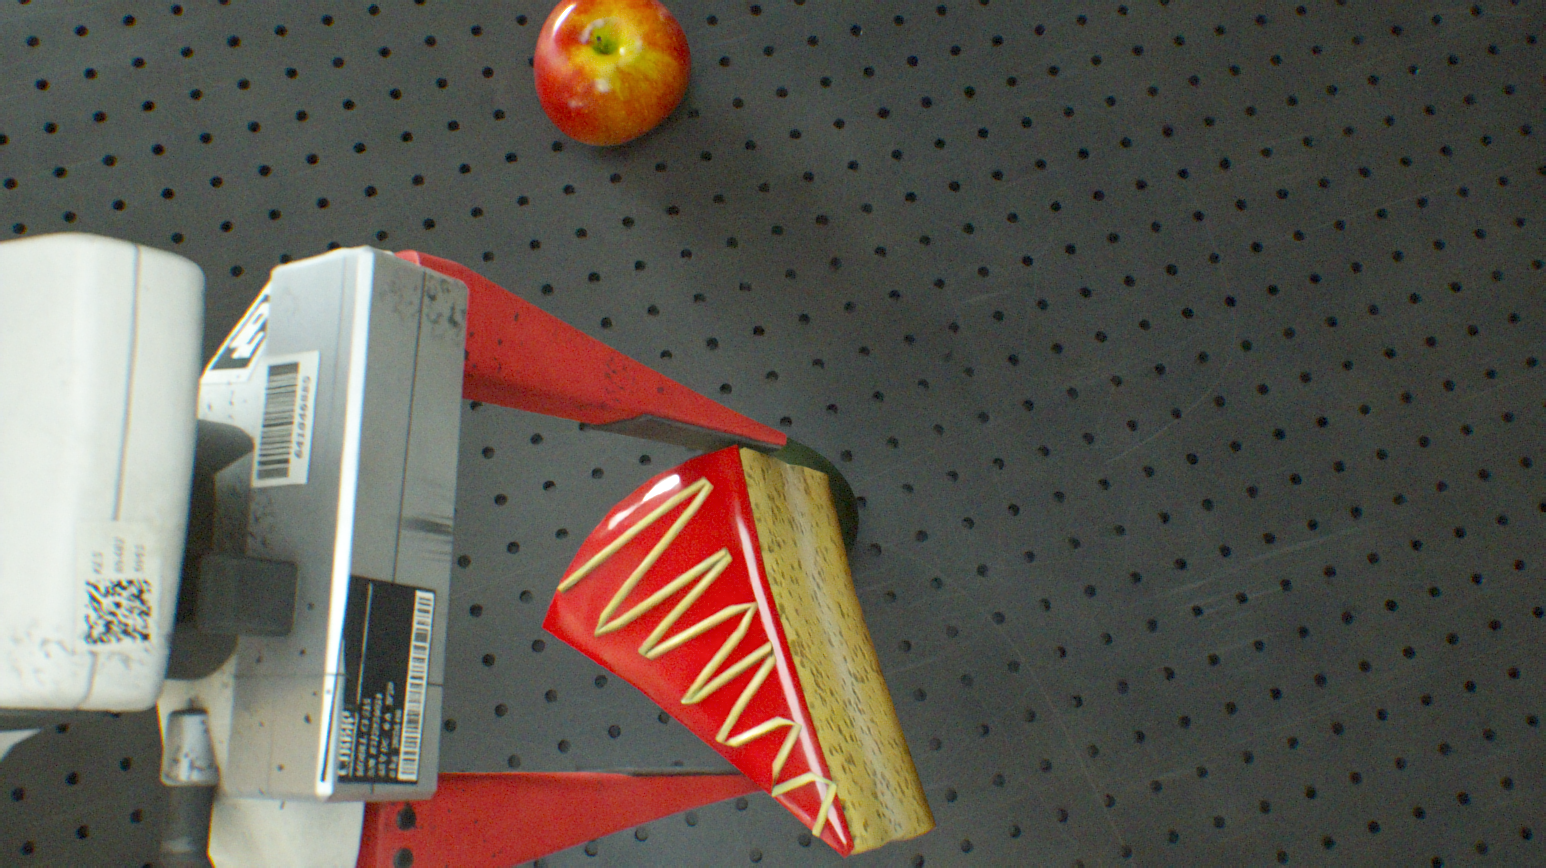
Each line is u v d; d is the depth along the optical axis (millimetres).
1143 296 781
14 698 183
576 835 326
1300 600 751
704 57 793
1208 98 809
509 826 312
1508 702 747
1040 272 780
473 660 714
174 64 770
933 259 777
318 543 233
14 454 188
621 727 712
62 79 764
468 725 707
